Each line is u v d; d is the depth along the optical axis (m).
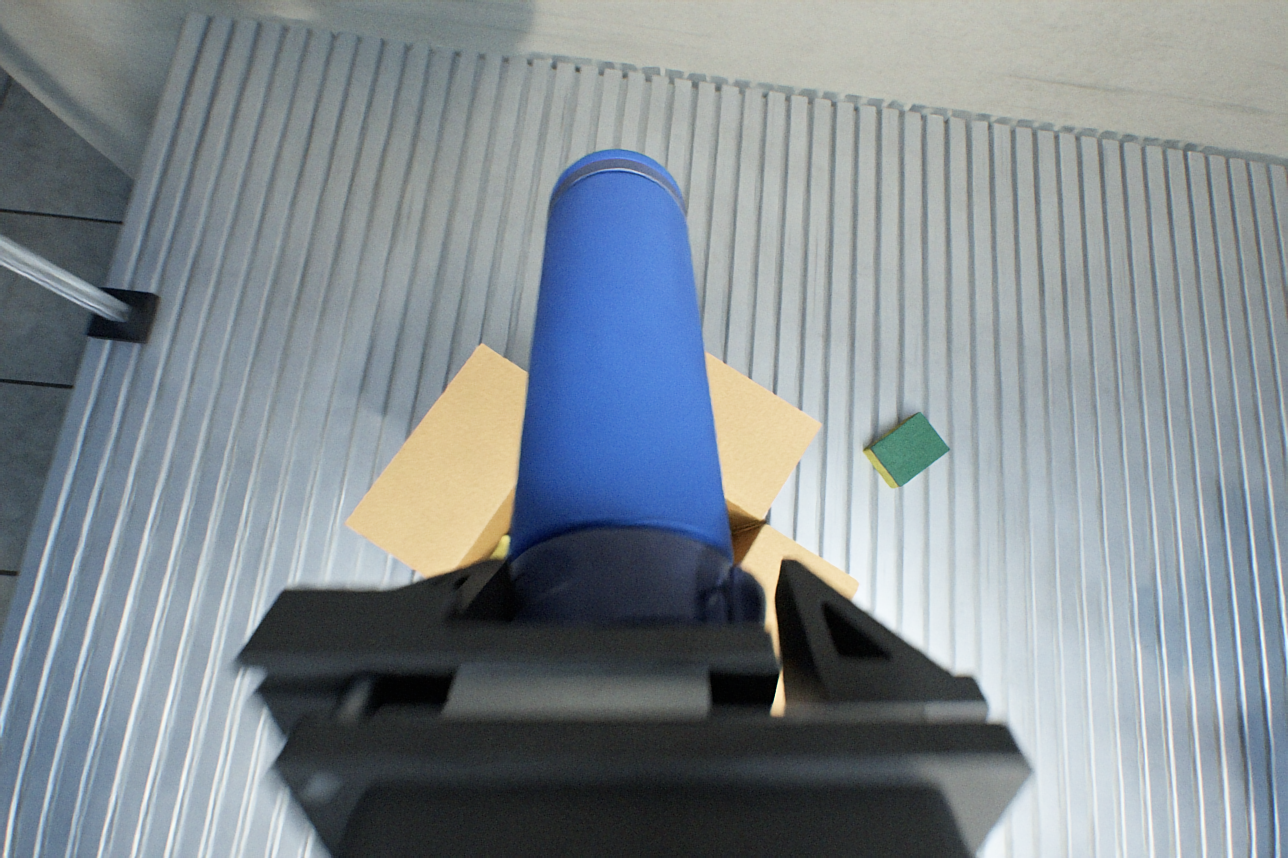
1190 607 0.696
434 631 0.096
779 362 0.717
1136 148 0.820
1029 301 0.760
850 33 0.753
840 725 0.083
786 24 0.748
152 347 0.664
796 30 0.755
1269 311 0.786
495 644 0.094
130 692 0.594
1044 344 0.755
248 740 0.594
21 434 1.392
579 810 0.076
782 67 0.811
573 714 0.087
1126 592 0.694
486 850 0.072
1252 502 0.729
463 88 0.758
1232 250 0.799
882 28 0.743
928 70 0.797
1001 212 0.783
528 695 0.089
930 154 0.792
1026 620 0.691
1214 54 0.738
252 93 0.734
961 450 0.713
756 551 0.496
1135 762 0.657
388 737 0.081
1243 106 0.810
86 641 0.601
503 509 0.513
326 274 0.696
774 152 0.774
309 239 0.706
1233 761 0.665
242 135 0.722
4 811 0.565
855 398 0.716
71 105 0.994
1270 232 0.809
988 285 0.760
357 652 0.093
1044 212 0.788
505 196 0.744
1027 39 0.741
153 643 0.608
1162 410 0.753
